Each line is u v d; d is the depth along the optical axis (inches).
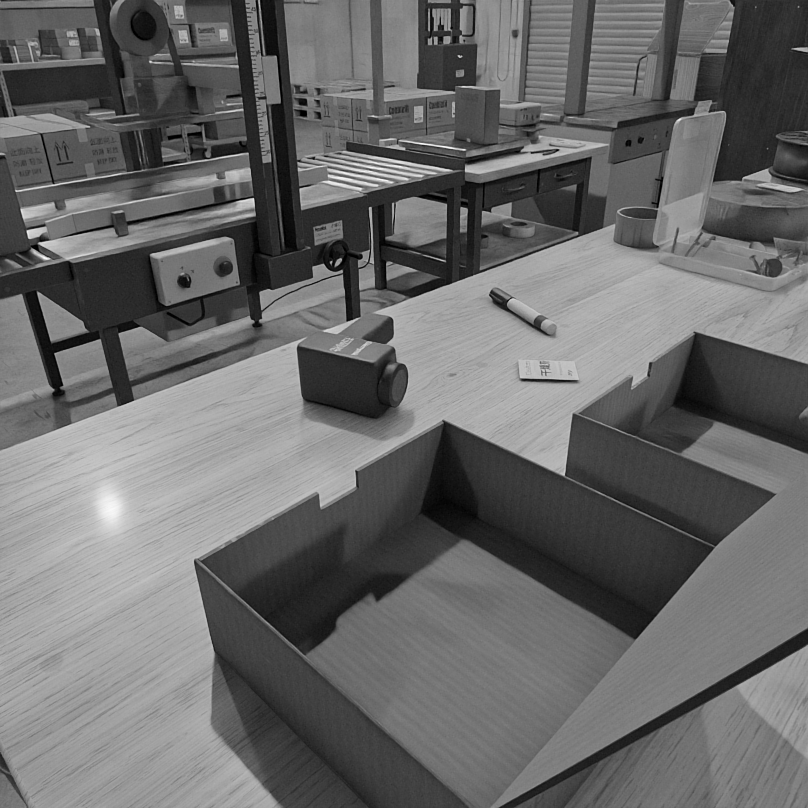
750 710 15.15
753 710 15.15
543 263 42.49
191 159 265.82
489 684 15.75
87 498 22.27
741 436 24.76
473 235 113.30
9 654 16.78
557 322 34.39
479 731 14.71
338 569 19.11
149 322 90.19
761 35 135.27
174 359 109.61
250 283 83.58
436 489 21.41
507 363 30.44
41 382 103.32
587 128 134.41
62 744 14.66
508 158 116.27
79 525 21.08
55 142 141.52
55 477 23.32
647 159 142.94
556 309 35.89
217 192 83.14
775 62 135.76
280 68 72.88
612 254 43.92
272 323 121.86
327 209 87.85
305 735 14.40
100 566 19.49
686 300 36.79
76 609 18.06
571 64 134.24
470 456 20.18
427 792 11.26
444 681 15.84
